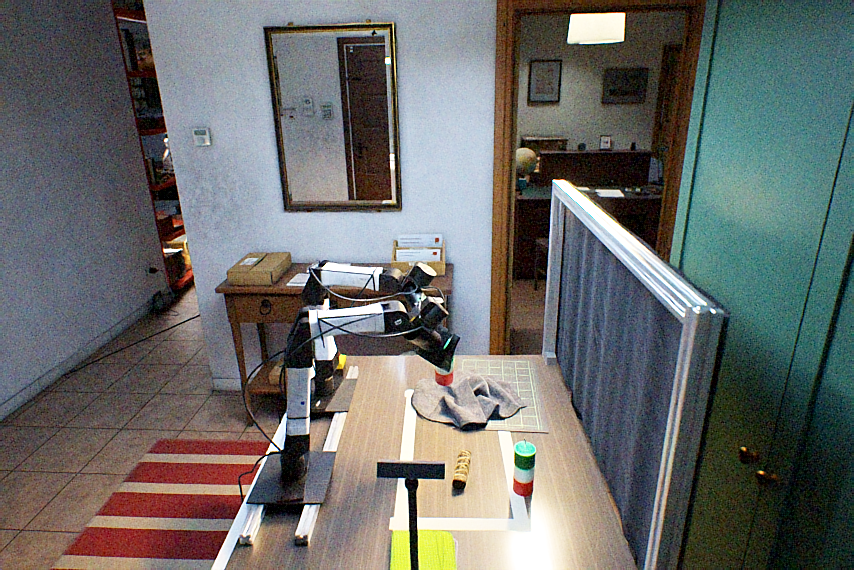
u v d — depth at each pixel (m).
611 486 1.379
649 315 1.098
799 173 0.931
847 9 0.803
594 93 6.995
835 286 0.828
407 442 1.592
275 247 2.856
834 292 0.831
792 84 0.952
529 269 4.771
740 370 1.131
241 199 2.777
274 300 2.571
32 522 2.255
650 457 1.111
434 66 2.479
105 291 3.812
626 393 1.262
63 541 2.156
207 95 2.606
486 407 1.706
